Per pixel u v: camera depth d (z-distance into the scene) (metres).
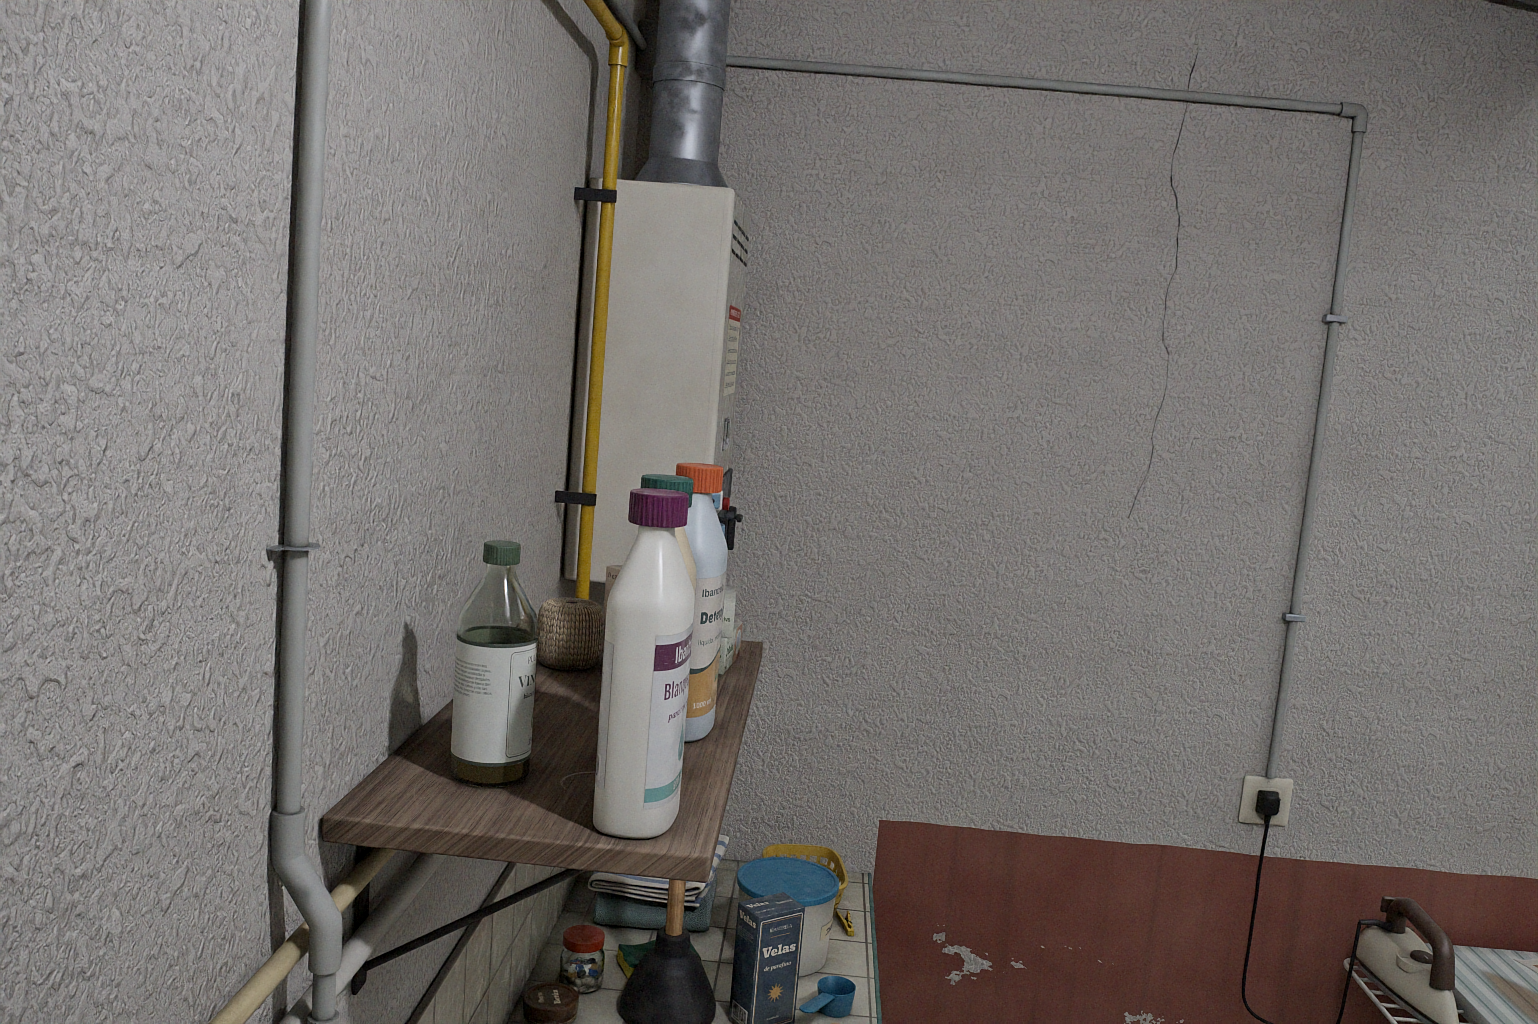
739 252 1.835
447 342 1.144
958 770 2.144
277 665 0.836
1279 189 1.994
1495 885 2.115
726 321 1.719
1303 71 1.969
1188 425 2.049
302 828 0.847
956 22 1.991
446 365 1.148
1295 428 2.040
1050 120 2.002
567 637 1.374
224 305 0.718
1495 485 2.032
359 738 1.005
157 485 0.663
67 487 0.582
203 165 0.679
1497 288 1.993
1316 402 2.033
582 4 1.562
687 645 0.950
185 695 0.713
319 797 0.930
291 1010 0.876
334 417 0.896
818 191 2.037
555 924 1.883
